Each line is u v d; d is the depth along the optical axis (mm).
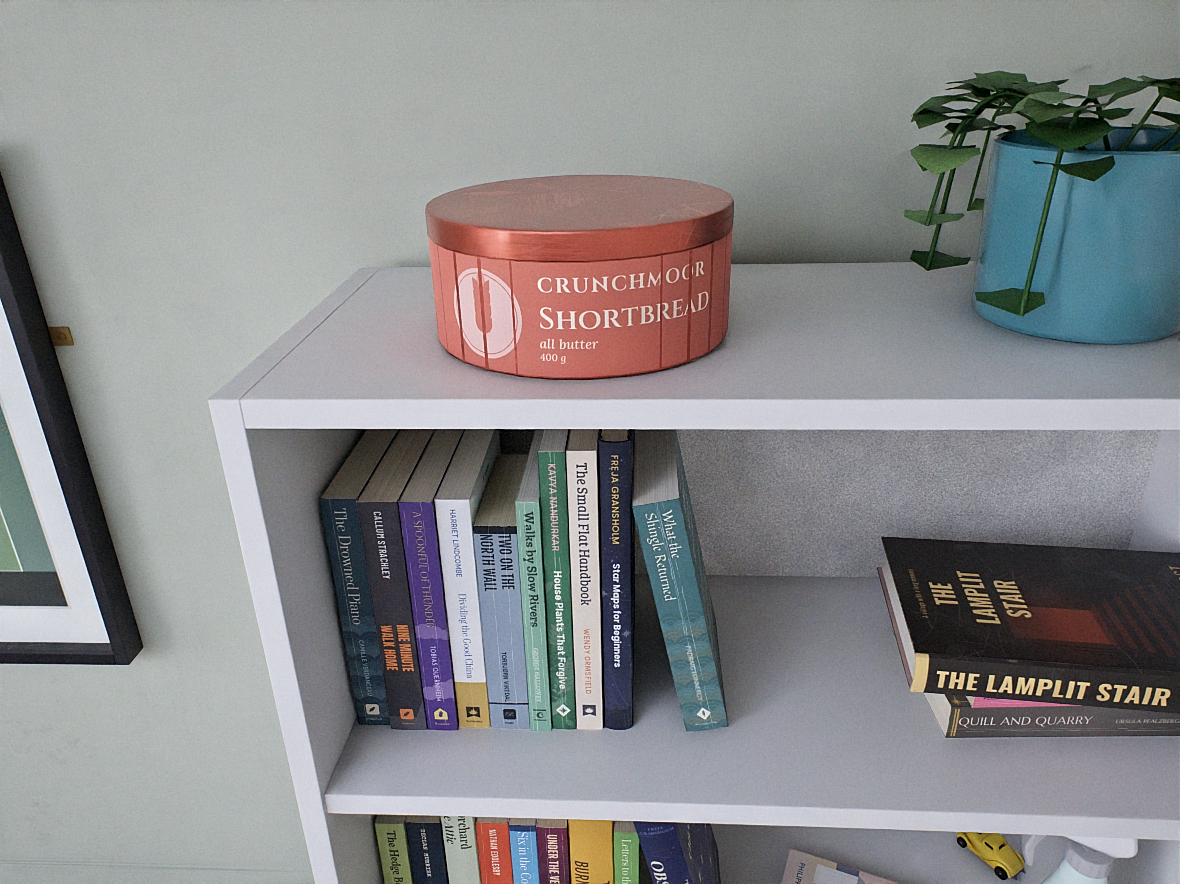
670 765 634
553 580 611
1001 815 590
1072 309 525
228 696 987
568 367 495
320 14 685
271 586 539
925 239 732
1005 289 545
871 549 828
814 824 604
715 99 695
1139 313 519
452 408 481
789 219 731
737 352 536
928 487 797
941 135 698
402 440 675
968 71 677
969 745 645
